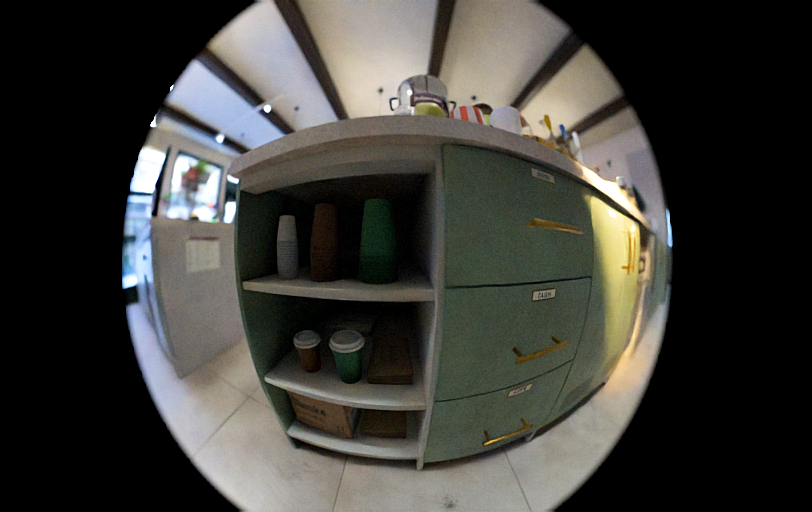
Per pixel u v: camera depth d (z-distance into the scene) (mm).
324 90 1673
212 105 942
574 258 248
